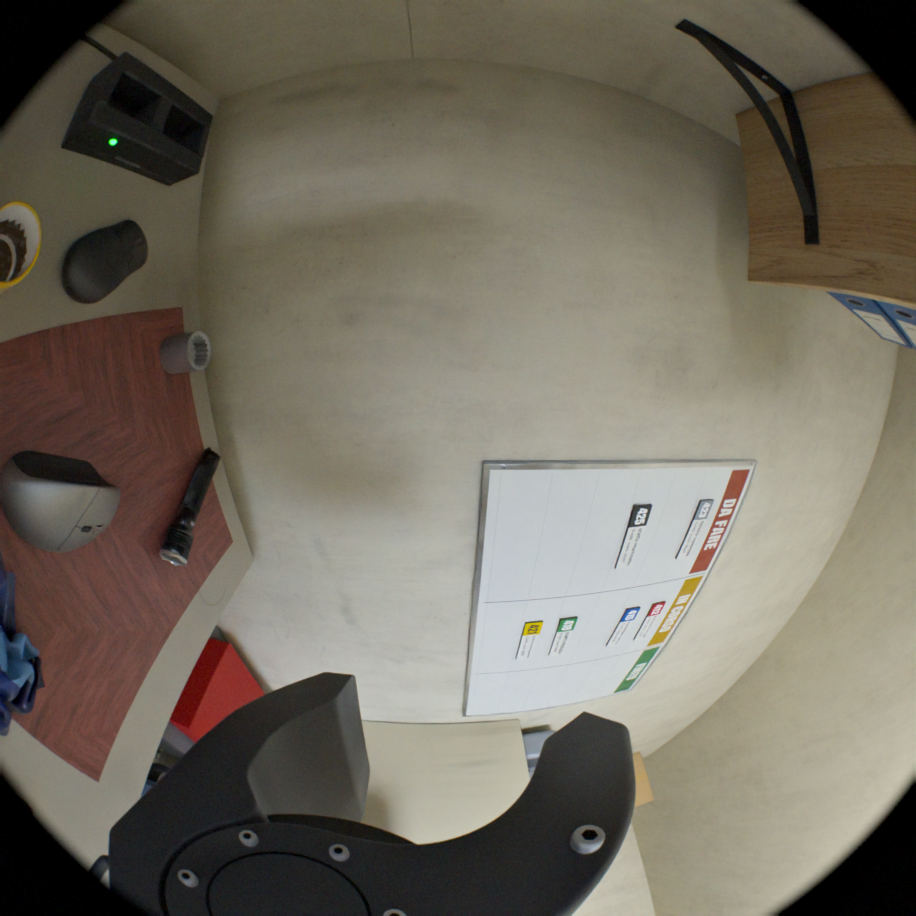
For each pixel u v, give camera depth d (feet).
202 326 1.271
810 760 1.391
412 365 1.439
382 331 1.371
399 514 1.744
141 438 0.791
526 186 1.137
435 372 1.458
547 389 1.515
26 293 0.242
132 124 0.267
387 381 1.461
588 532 1.814
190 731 1.214
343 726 0.271
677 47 0.422
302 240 1.175
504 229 1.218
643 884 2.411
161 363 0.863
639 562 1.961
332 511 1.718
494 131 1.018
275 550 1.817
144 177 0.505
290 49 0.567
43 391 0.370
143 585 0.733
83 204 0.318
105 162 0.313
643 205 1.159
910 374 1.259
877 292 0.398
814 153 0.394
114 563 0.619
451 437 1.586
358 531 1.778
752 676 3.446
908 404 1.349
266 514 1.710
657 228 1.204
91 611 0.477
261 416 1.483
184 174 0.608
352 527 1.766
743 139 0.719
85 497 0.421
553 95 0.922
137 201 0.527
